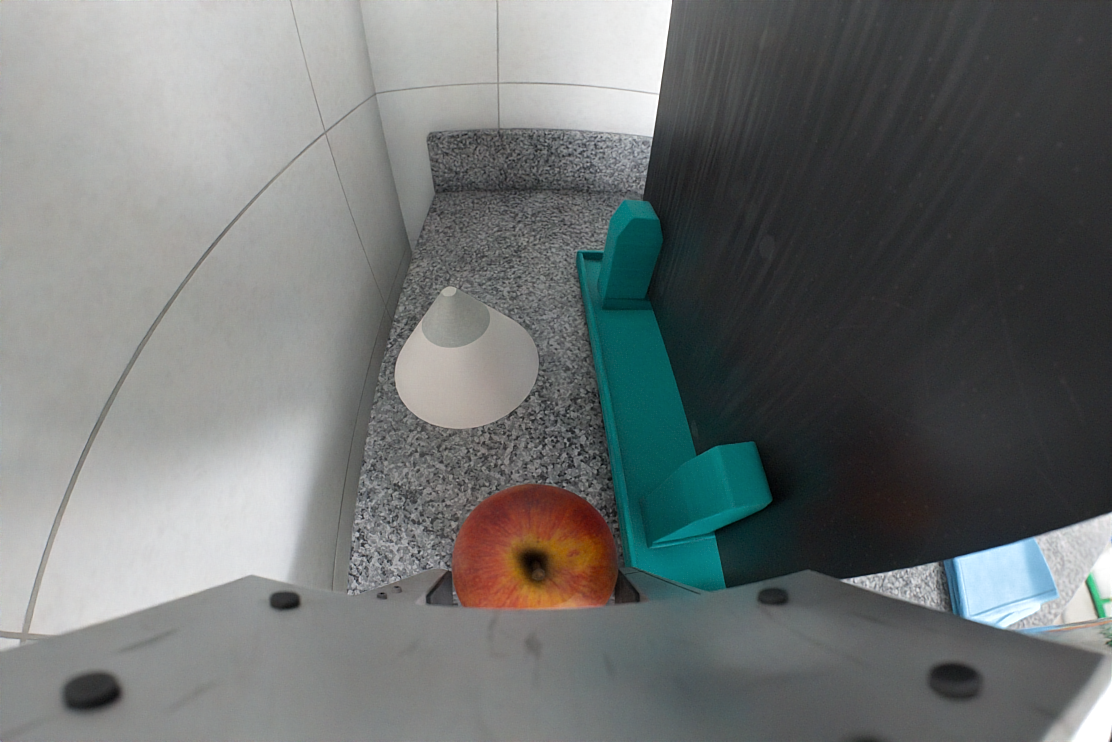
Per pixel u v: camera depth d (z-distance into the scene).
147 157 0.075
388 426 0.206
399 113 0.302
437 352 0.193
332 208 0.236
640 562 0.166
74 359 0.058
